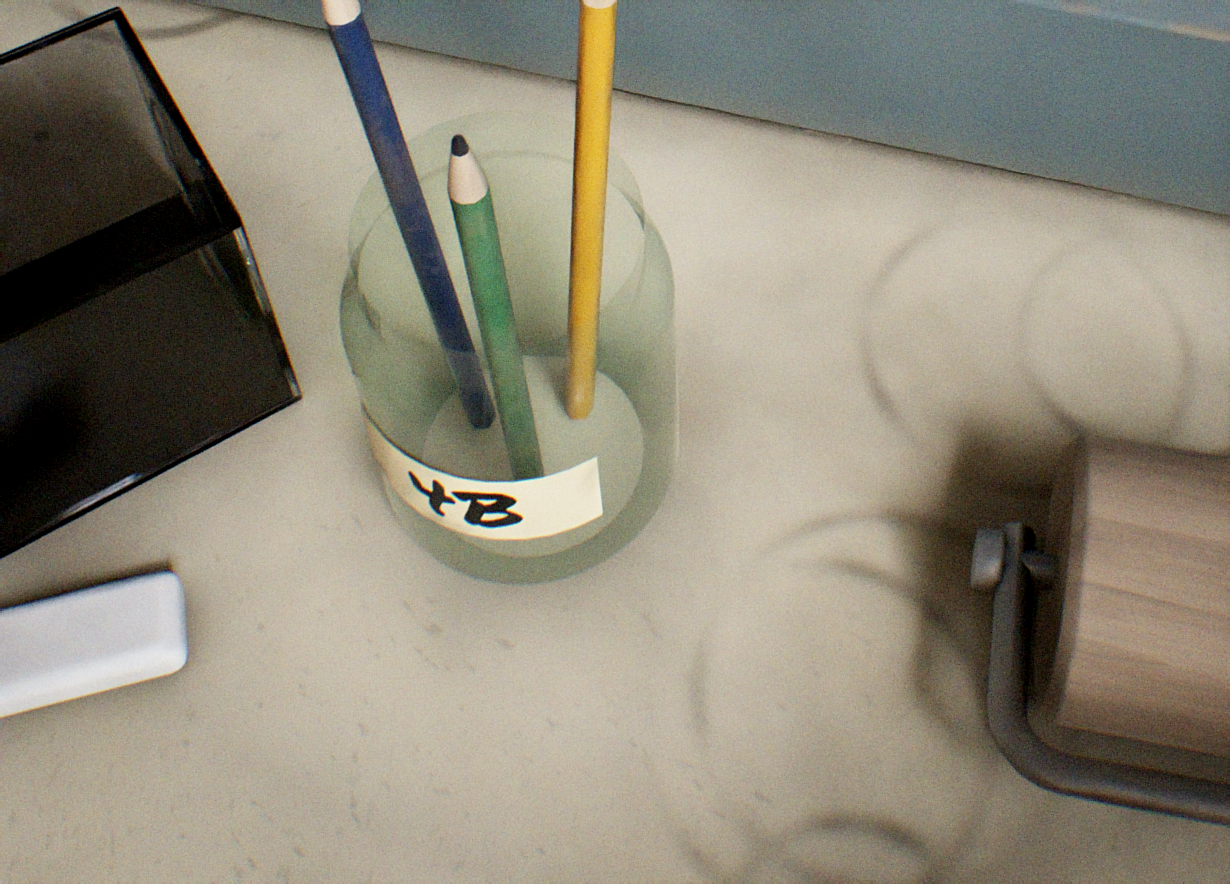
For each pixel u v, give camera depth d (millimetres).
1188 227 469
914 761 371
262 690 380
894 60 459
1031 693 382
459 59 507
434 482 362
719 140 487
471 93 498
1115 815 364
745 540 405
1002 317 448
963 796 366
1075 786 331
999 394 433
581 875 355
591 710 378
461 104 495
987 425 427
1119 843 360
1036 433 426
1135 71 439
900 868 356
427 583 397
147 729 374
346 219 467
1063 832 362
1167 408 431
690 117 493
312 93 497
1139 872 357
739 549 404
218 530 405
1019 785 368
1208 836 362
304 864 355
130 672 374
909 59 457
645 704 379
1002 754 373
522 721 376
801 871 356
